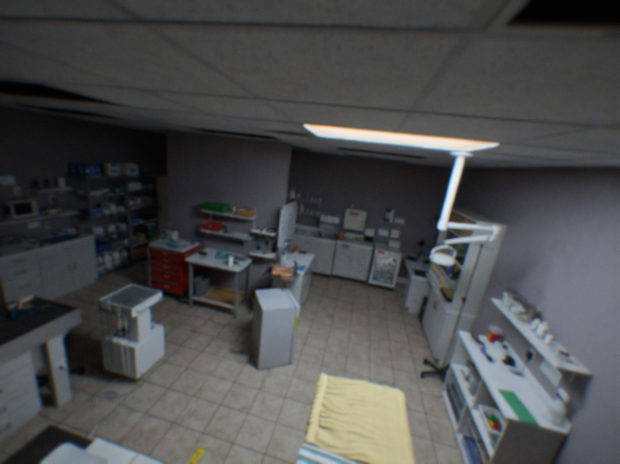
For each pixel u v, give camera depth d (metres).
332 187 6.197
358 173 5.991
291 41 0.530
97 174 4.561
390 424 1.767
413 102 0.868
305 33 0.483
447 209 2.228
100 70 0.958
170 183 4.515
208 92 1.104
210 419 2.606
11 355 2.095
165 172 6.592
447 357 3.685
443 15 0.384
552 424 1.921
